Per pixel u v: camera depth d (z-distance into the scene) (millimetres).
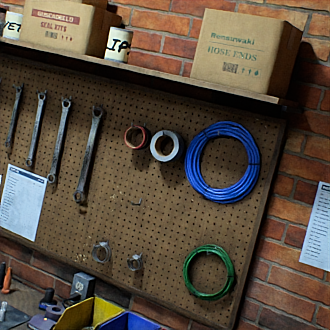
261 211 1819
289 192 1802
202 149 1911
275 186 1823
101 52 1978
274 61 1575
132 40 2048
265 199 1810
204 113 1900
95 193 2130
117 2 2070
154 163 2002
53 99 2201
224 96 1891
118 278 2100
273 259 1839
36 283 2325
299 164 1782
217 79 1661
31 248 2328
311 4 1739
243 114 1831
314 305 1783
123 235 2080
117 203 2085
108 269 2119
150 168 2011
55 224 2229
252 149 1801
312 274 1781
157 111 1985
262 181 1816
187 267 1927
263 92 1592
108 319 1935
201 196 1921
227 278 1857
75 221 2181
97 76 2093
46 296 2152
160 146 1968
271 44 1575
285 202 1810
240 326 1906
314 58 1743
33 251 2324
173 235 1980
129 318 2024
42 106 2203
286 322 1829
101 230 2125
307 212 1778
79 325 2051
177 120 1950
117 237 2093
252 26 1600
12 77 2295
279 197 1819
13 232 2336
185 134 1938
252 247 1840
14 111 2267
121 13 2065
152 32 2008
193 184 1913
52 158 2219
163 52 1991
